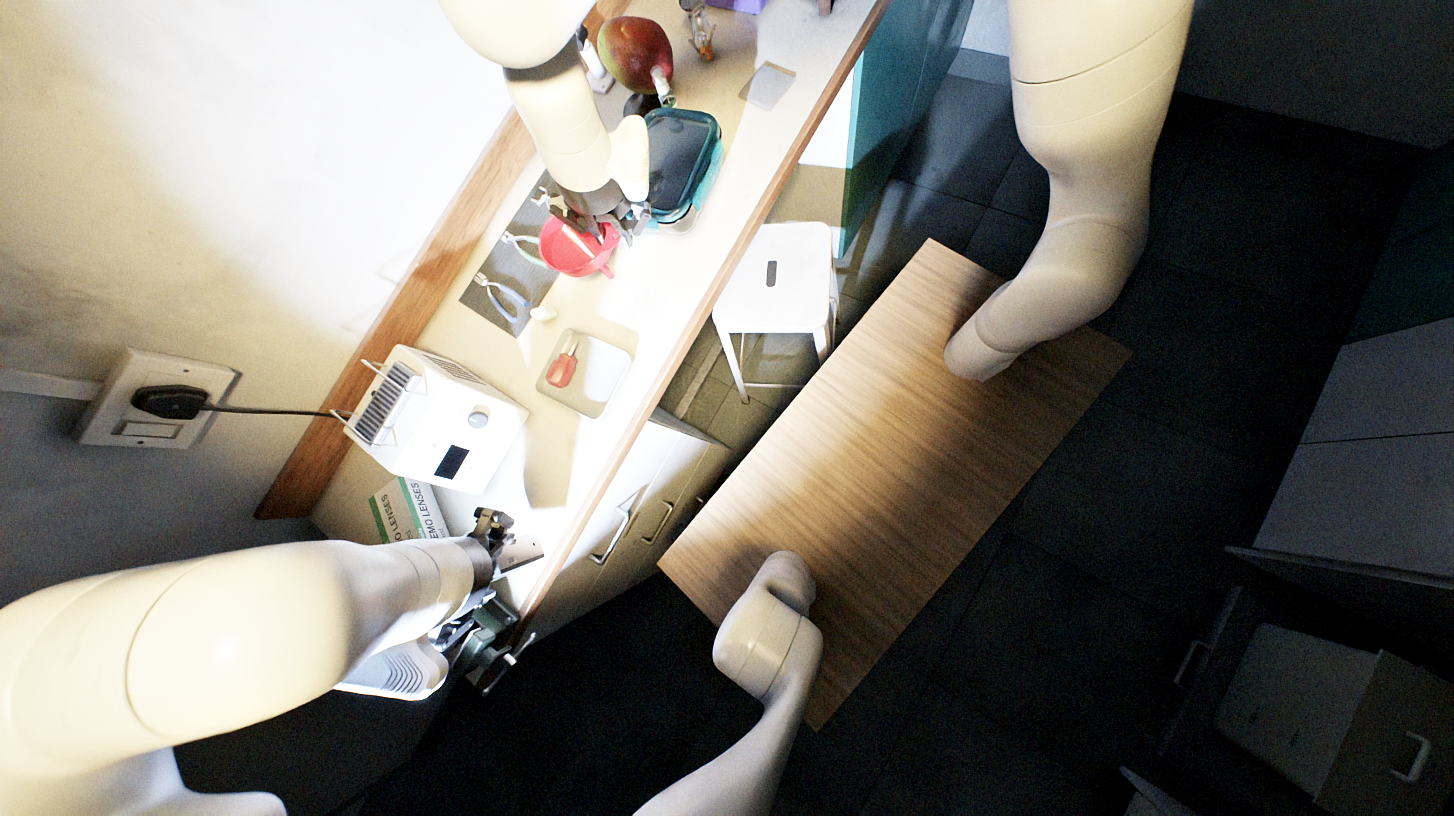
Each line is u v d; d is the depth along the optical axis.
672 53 0.660
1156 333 1.223
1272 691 0.910
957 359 0.622
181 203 0.452
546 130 0.324
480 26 0.225
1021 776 1.097
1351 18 0.943
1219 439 1.136
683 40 0.730
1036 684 1.129
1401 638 0.968
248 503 0.646
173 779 0.145
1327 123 1.129
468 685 1.514
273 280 0.549
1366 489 0.842
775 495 0.696
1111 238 0.347
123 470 0.510
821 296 0.816
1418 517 0.744
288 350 0.599
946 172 1.478
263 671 0.131
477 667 0.539
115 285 0.439
